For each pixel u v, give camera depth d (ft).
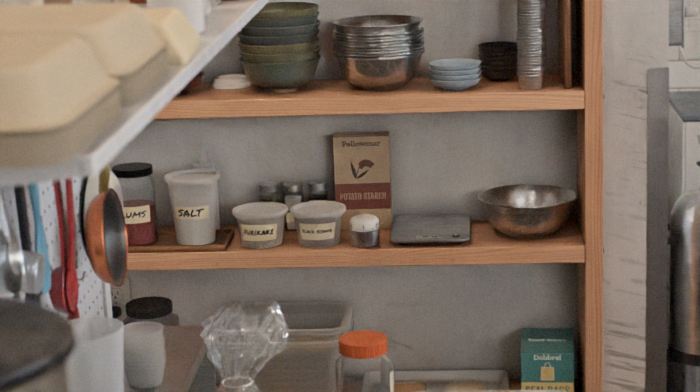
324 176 11.700
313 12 10.880
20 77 3.775
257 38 10.774
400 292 11.872
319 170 11.692
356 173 11.456
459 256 10.980
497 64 11.048
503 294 11.823
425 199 11.690
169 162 11.753
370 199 11.499
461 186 11.649
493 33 11.367
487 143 11.560
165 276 11.966
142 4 7.024
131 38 4.750
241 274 11.922
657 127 11.444
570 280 11.763
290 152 11.674
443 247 10.995
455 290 11.840
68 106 3.913
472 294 11.839
